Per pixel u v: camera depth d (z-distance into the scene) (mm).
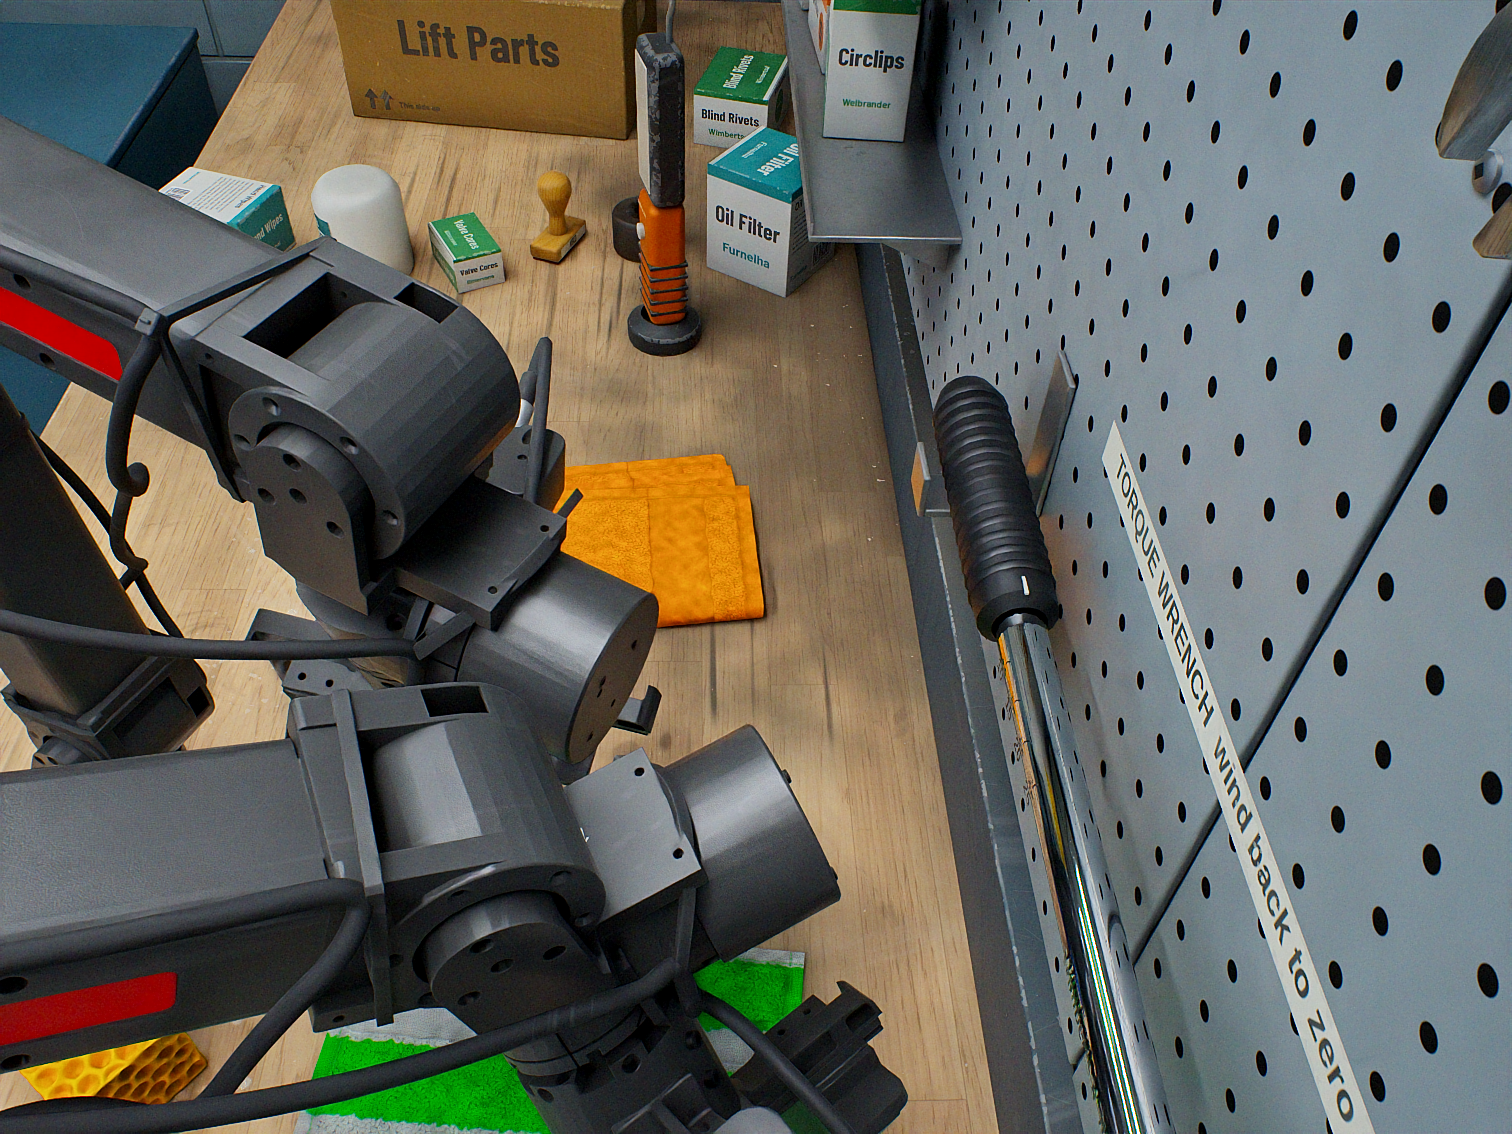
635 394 1018
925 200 704
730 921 359
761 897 359
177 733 624
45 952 230
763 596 868
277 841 279
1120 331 426
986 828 646
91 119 1358
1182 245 372
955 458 505
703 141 1312
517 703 337
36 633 331
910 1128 621
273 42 1445
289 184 1226
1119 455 425
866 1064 429
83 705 574
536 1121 612
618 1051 369
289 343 363
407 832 295
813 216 687
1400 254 257
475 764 307
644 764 365
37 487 524
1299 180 300
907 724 796
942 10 734
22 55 1458
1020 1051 578
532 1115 614
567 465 955
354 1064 628
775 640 840
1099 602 448
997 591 450
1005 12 585
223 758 291
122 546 522
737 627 847
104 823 269
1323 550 288
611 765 367
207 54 1627
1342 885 280
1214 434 349
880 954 685
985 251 624
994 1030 629
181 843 271
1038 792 401
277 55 1422
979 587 459
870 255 1077
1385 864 262
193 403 347
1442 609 242
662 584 850
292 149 1274
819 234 674
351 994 306
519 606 383
